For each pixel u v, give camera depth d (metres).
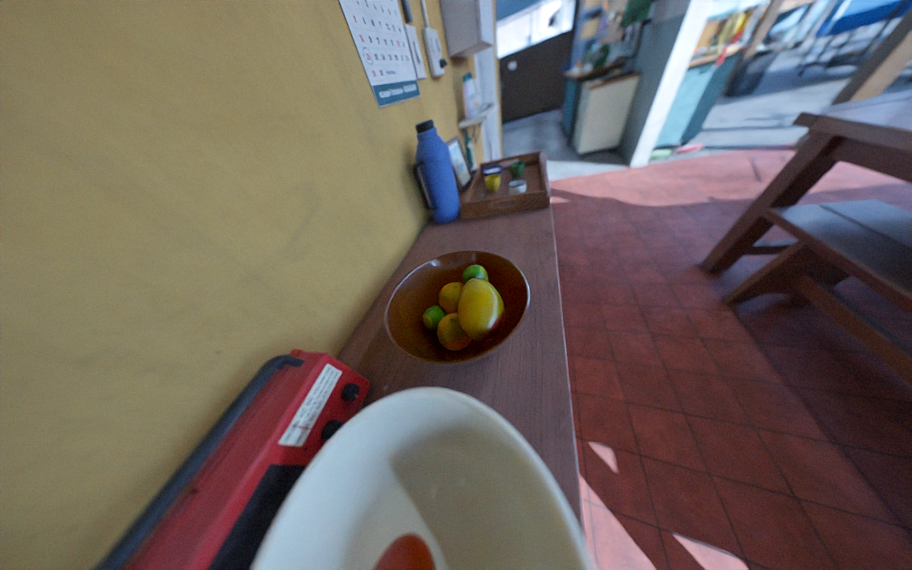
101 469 0.192
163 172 0.216
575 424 0.892
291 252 0.337
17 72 0.153
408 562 0.164
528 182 0.784
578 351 1.103
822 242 0.729
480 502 0.208
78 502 0.182
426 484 0.229
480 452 0.216
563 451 0.234
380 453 0.228
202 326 0.248
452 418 0.217
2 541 0.156
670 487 0.707
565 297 1.367
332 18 0.386
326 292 0.400
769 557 0.578
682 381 0.901
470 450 0.224
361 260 0.481
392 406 0.212
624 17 2.117
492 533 0.191
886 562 0.534
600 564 0.638
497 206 0.708
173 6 0.218
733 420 0.780
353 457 0.210
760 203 0.973
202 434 0.252
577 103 3.087
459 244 0.608
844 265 0.675
